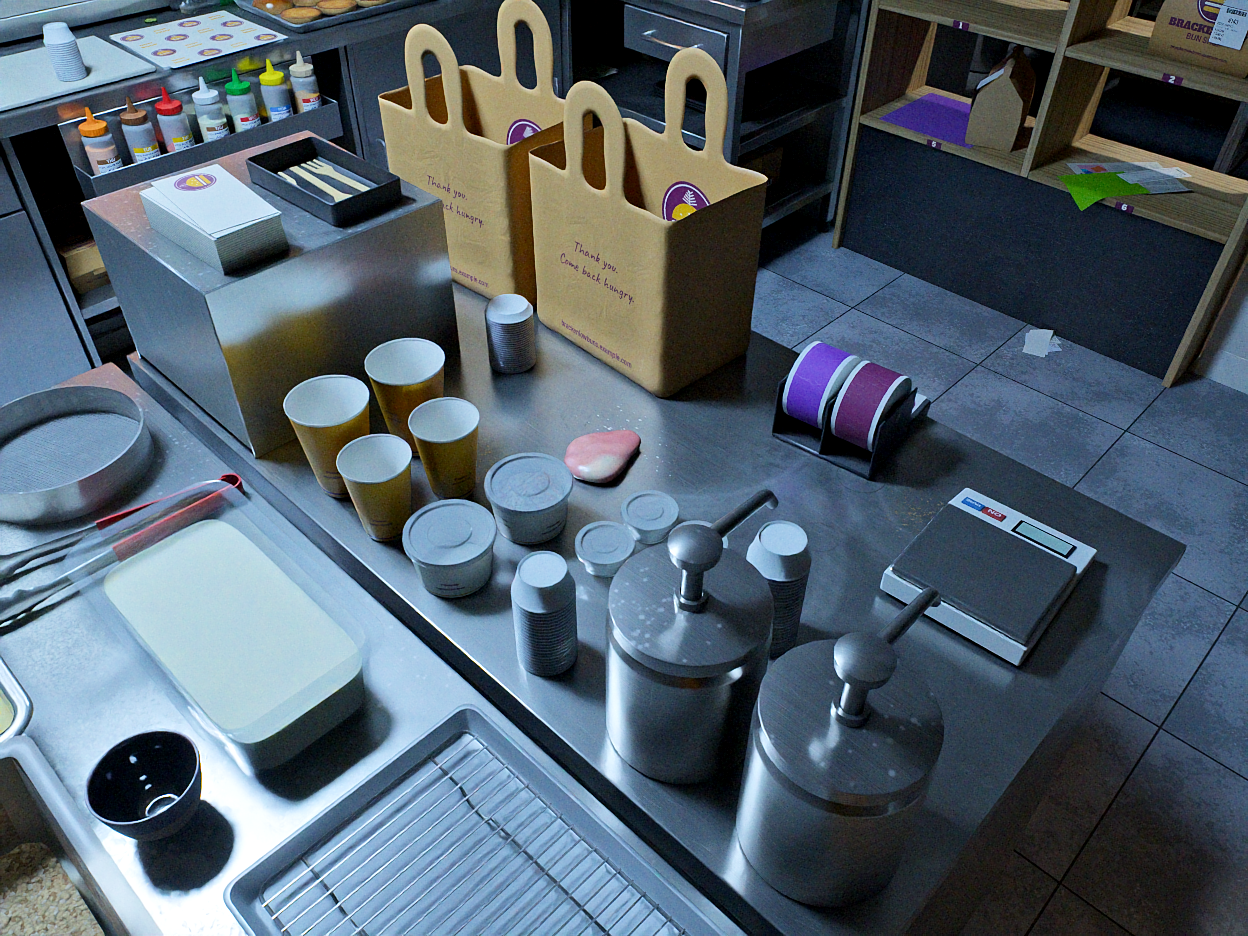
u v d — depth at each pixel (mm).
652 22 2892
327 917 791
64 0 2368
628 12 2938
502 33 1446
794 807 726
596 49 3556
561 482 1124
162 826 800
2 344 2244
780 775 725
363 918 791
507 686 964
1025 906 1716
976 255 3143
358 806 858
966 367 2946
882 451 1194
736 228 1240
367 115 2655
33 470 1181
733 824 857
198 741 913
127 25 2460
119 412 1264
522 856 832
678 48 2814
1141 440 2694
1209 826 1834
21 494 1091
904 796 704
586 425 1275
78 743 910
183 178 1169
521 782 863
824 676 765
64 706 941
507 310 1315
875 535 1129
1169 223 2660
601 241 1258
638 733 853
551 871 822
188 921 789
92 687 958
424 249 1255
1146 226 2734
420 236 1241
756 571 849
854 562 1096
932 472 1213
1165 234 2709
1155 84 4511
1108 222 2802
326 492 1165
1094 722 2004
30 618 1021
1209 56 2505
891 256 3370
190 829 848
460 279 1521
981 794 882
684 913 785
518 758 888
